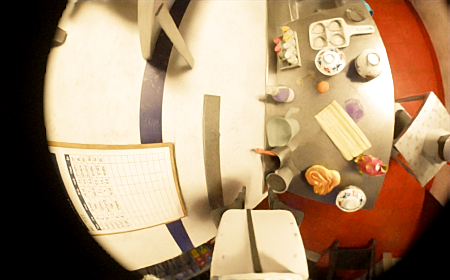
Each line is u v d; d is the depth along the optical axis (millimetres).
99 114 78
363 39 303
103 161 64
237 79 366
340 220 708
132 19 109
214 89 295
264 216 97
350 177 300
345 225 638
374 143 266
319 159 398
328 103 402
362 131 304
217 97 287
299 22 499
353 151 308
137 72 141
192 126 240
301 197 1119
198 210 208
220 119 308
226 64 329
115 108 106
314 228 871
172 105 204
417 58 397
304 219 1004
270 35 538
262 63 490
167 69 193
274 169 399
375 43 270
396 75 601
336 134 363
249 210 109
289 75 528
